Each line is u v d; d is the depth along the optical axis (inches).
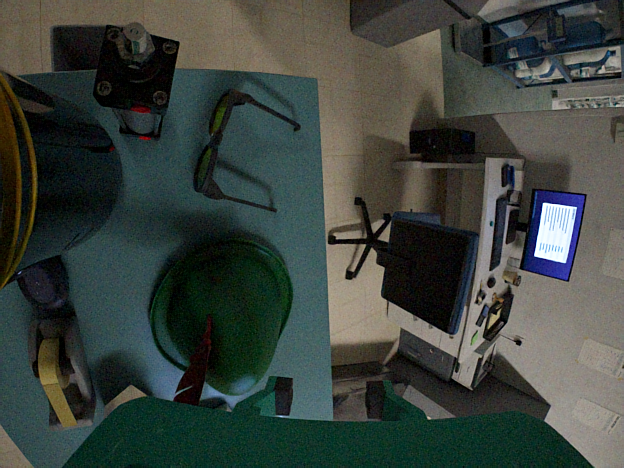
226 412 4.16
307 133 17.26
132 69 5.14
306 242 18.96
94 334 12.16
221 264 14.89
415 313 44.11
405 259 46.02
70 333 10.41
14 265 2.94
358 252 71.90
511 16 78.00
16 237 2.43
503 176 52.16
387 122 68.80
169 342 14.60
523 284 67.49
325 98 56.94
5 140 2.16
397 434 3.71
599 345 50.83
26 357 10.15
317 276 20.12
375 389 5.53
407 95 71.31
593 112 45.02
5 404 9.55
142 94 5.87
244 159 15.32
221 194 13.04
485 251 54.20
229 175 15.02
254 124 15.18
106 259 12.06
